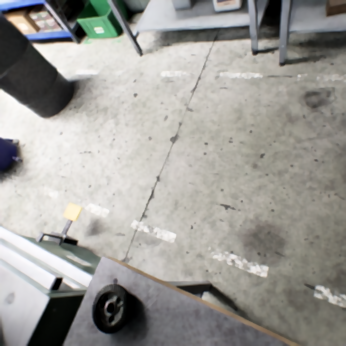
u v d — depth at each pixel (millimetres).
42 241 1131
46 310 533
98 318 392
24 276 602
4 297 572
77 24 2472
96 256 1287
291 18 1456
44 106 2052
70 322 610
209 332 353
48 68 1957
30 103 1985
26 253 820
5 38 1632
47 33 2572
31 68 1821
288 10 1227
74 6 2608
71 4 2597
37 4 2470
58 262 780
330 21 1349
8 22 1681
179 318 374
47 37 2618
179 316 375
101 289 413
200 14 1772
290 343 327
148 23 1952
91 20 2263
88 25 2335
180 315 375
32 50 1830
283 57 1488
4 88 1846
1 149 1916
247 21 1574
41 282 596
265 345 325
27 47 1771
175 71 1869
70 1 2564
